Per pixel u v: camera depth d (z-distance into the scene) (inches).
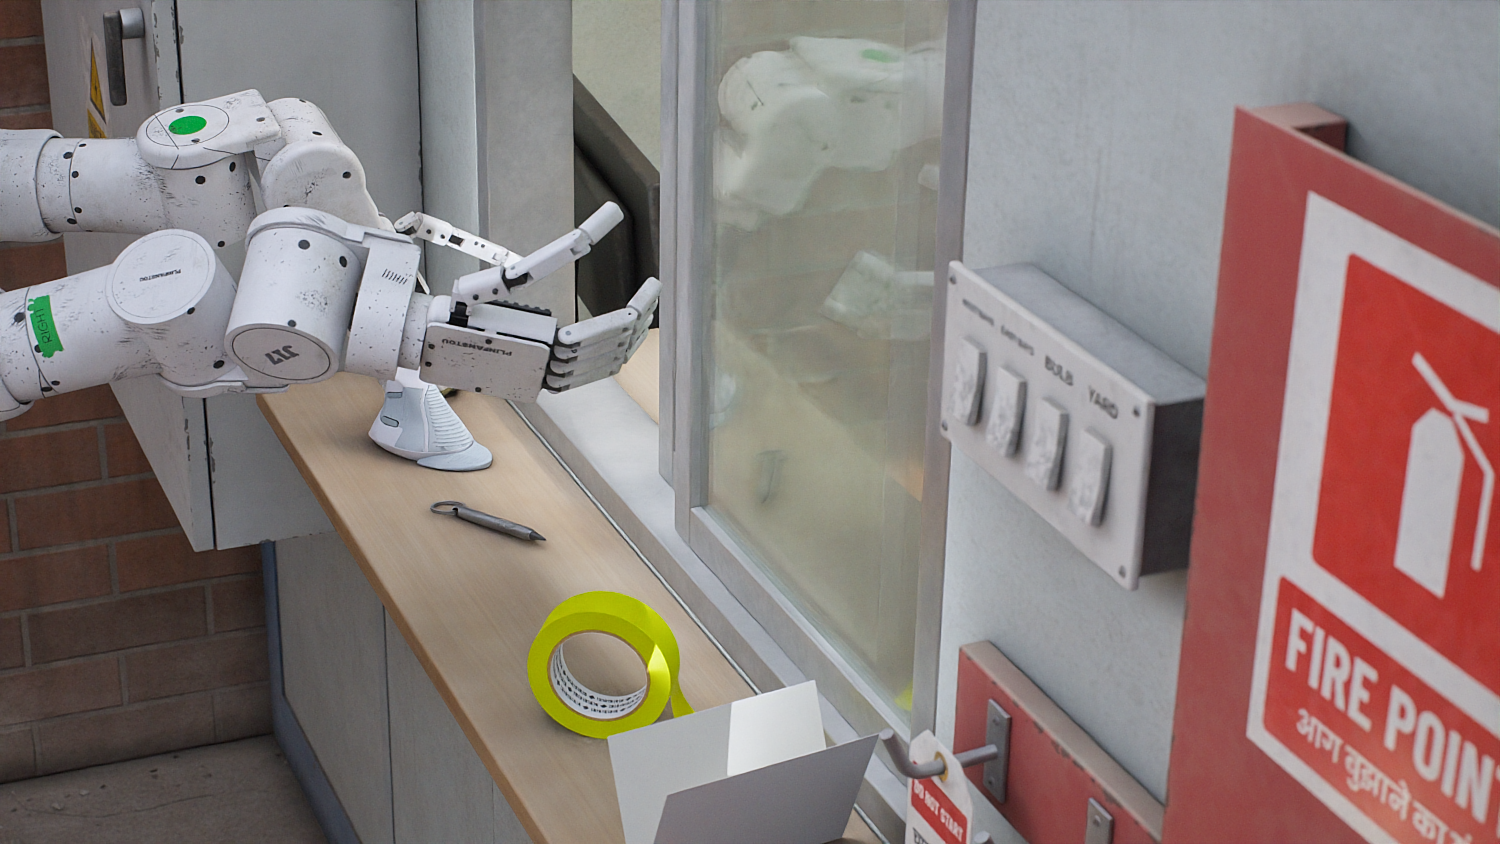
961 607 59.18
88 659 135.48
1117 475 47.95
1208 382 45.29
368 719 119.44
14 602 132.61
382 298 67.08
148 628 136.11
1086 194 51.12
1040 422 50.00
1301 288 42.20
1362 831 42.89
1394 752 41.71
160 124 80.52
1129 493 47.63
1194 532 46.47
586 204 102.63
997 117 54.08
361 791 123.24
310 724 132.42
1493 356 37.92
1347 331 41.20
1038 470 50.09
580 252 66.13
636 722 69.17
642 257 98.54
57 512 131.58
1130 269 49.98
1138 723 52.33
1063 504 50.06
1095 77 50.13
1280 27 44.17
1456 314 38.57
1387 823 42.19
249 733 140.93
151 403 103.55
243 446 98.14
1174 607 50.33
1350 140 42.80
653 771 62.87
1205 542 46.17
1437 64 40.40
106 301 67.58
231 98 81.56
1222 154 46.41
